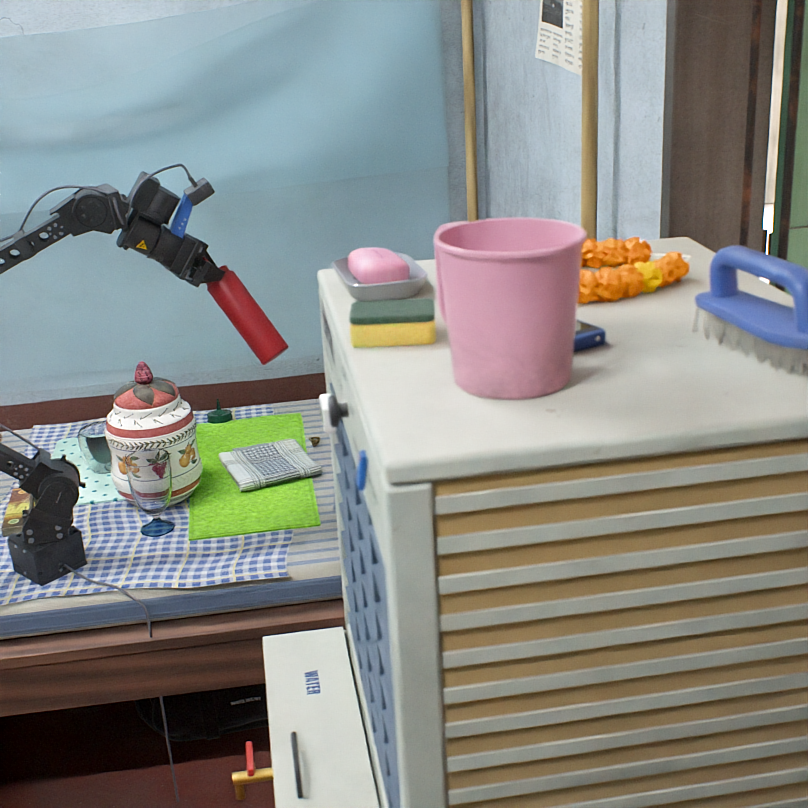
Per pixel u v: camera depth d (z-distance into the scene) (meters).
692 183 1.490
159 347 2.634
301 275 2.623
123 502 2.184
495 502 0.824
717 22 1.419
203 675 1.907
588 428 0.838
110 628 1.902
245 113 2.474
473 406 0.891
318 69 2.464
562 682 0.891
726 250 0.985
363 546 1.118
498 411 0.879
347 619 1.453
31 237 1.747
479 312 0.873
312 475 2.232
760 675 0.922
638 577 0.870
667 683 0.911
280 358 2.688
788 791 0.973
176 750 2.264
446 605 0.853
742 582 0.882
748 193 1.390
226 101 2.459
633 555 0.858
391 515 0.814
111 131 2.445
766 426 0.835
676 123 1.458
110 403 2.665
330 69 2.468
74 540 1.932
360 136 2.530
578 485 0.829
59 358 2.607
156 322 2.612
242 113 2.473
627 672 0.897
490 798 0.922
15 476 1.870
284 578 1.906
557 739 0.914
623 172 1.673
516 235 0.955
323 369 2.714
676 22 1.412
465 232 0.944
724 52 1.434
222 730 2.265
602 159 1.762
